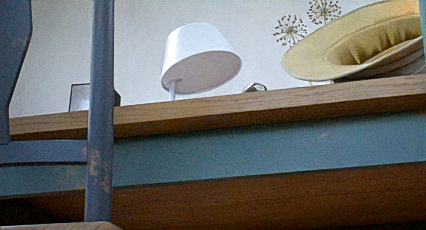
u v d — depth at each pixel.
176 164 1.675
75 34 5.838
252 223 2.289
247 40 5.460
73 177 1.723
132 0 5.830
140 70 5.579
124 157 1.712
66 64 5.754
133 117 1.671
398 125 1.588
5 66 1.355
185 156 1.677
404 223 2.263
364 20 1.840
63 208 2.179
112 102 1.328
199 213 2.209
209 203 2.132
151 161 1.692
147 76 5.545
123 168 1.702
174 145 1.693
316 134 1.623
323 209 2.170
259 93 1.620
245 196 2.079
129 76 5.582
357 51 1.824
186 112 1.644
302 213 2.203
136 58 5.626
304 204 2.133
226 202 2.123
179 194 2.068
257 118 1.641
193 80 2.222
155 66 5.561
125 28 5.749
